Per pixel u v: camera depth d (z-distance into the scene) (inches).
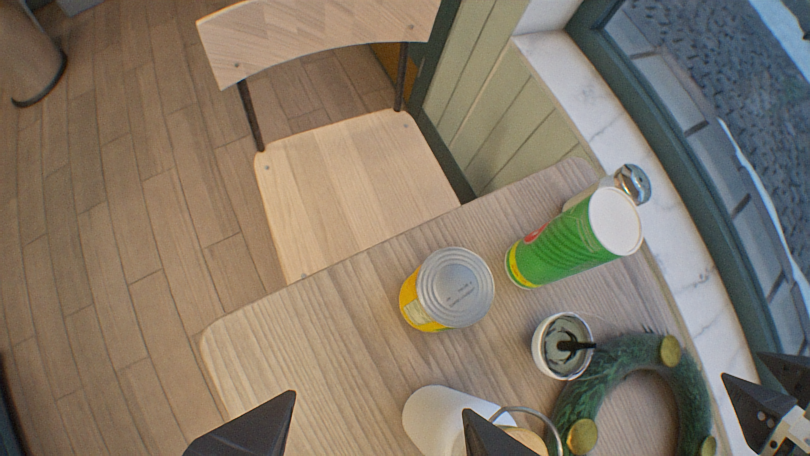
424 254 17.24
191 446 3.50
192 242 42.30
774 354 7.50
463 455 8.53
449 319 12.54
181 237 42.15
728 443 22.15
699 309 24.82
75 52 45.88
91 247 38.79
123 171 42.63
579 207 12.20
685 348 17.24
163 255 40.97
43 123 41.26
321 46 23.00
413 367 15.61
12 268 34.58
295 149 29.36
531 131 32.50
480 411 9.86
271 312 15.07
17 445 26.12
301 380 14.50
